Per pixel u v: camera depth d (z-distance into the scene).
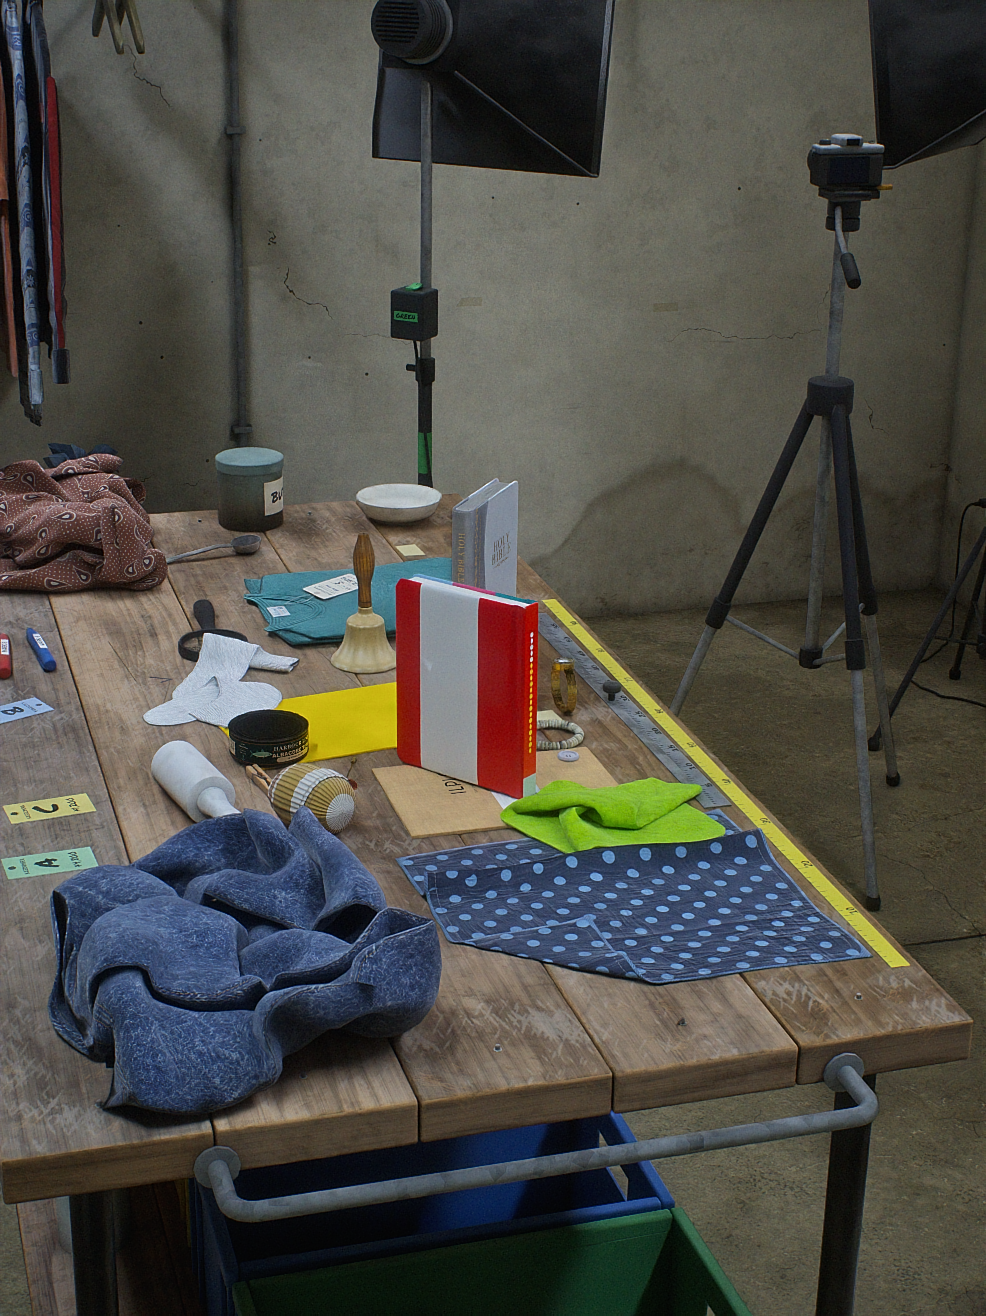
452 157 4.095
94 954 1.669
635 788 2.189
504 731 2.155
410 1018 1.679
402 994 1.657
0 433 4.745
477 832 2.108
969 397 5.326
